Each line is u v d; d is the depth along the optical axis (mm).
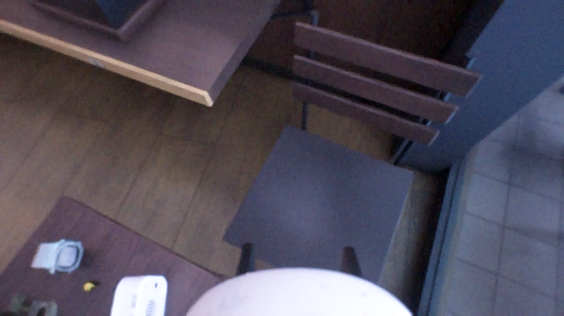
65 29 679
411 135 622
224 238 694
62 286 395
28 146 1410
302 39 561
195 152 1330
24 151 1399
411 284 1029
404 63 500
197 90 569
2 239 1210
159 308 361
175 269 394
